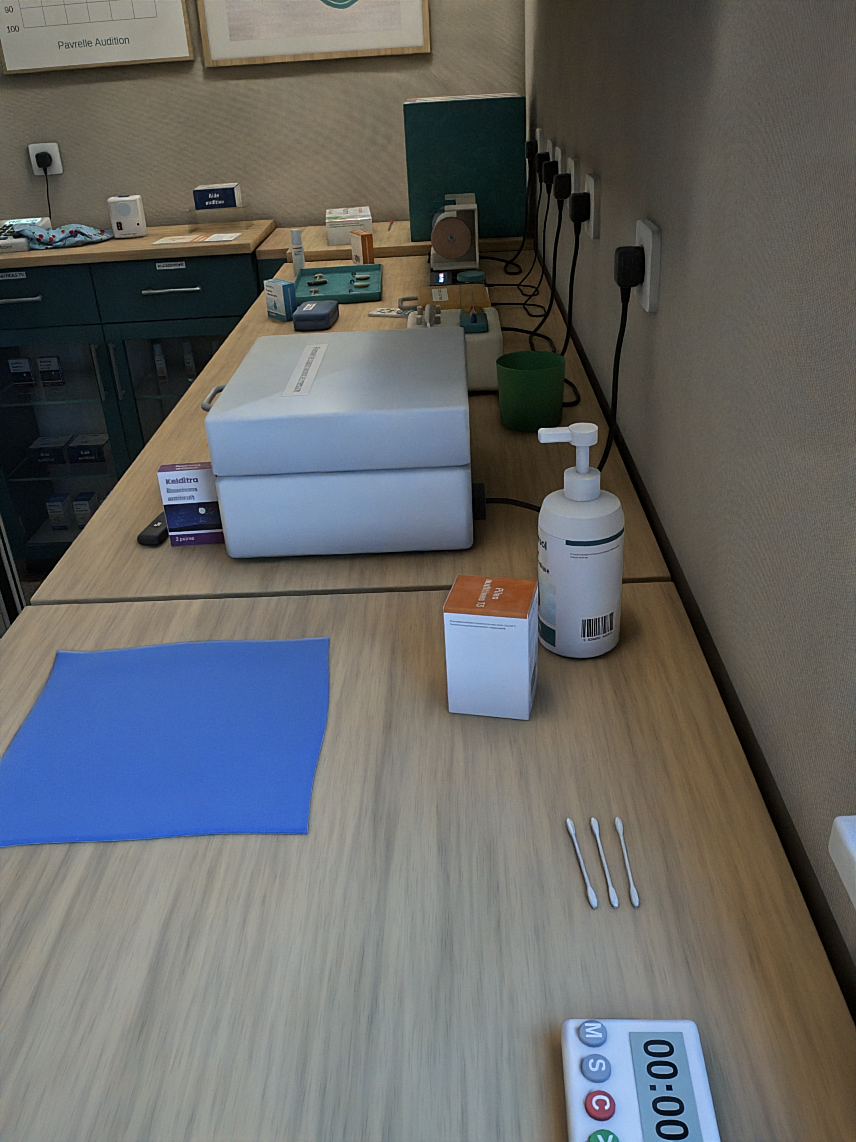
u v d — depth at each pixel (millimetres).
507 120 2286
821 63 519
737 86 675
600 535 744
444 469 931
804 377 571
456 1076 480
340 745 718
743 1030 493
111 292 2496
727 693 774
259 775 691
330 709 758
